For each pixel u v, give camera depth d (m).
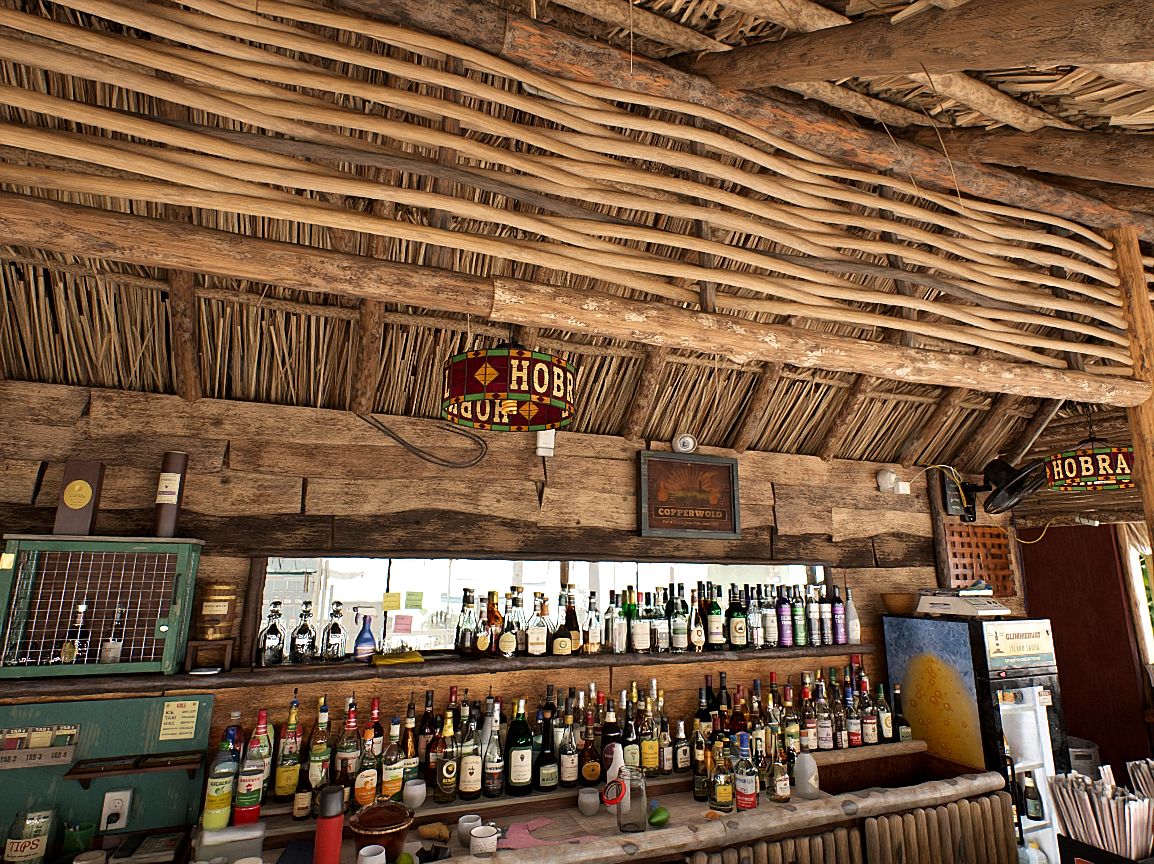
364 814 2.031
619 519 3.237
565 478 3.178
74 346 2.520
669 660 2.910
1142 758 3.597
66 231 0.724
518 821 2.369
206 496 2.552
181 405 2.600
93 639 2.308
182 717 2.344
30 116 2.021
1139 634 3.687
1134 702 3.656
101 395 2.500
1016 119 1.133
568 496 3.166
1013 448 4.387
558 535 3.124
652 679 3.045
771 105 1.206
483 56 0.997
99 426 2.457
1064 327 1.464
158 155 0.811
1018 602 4.247
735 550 3.500
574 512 3.152
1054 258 1.497
